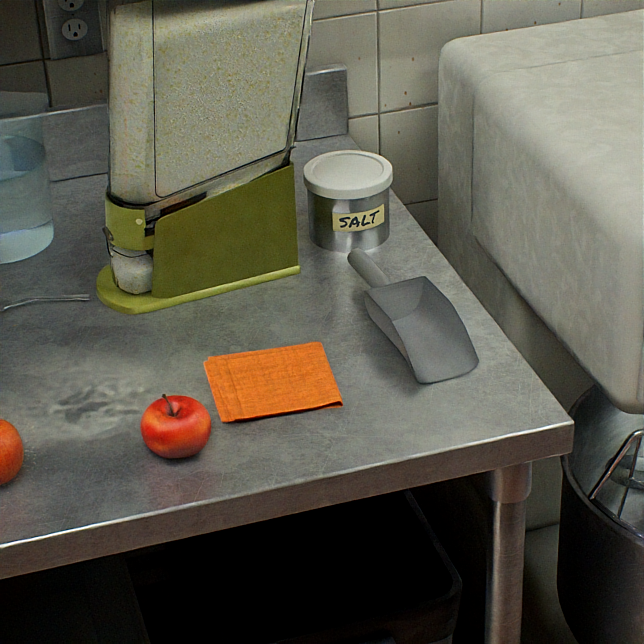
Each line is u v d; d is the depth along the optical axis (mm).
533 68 1945
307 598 2345
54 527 1439
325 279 1812
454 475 1541
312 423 1566
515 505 1628
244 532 2252
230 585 2289
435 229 2306
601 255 1660
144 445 1544
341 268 1833
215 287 1785
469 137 2040
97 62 2015
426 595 1881
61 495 1480
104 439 1555
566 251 1749
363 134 2188
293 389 1610
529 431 1543
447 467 1533
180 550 1971
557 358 2070
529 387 1607
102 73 2025
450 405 1584
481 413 1571
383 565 2044
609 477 1910
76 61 2006
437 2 2119
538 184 1792
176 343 1704
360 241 1858
